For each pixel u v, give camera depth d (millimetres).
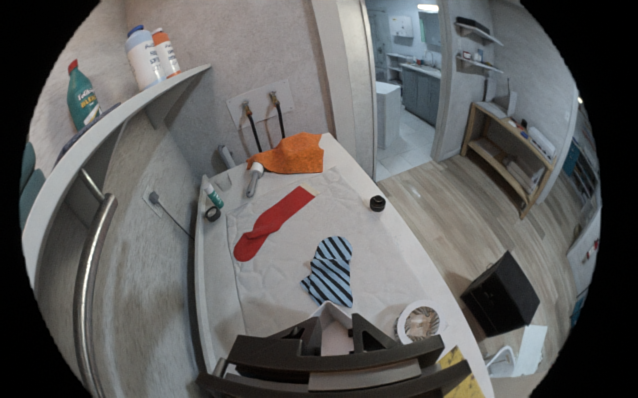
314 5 528
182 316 461
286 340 67
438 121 1620
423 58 2205
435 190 1681
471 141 1781
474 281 1013
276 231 592
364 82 1081
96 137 79
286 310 429
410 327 326
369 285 433
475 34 769
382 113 1889
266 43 659
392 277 432
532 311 352
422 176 1831
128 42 150
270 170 776
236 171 851
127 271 317
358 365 50
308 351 70
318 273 478
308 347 72
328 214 597
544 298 517
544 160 669
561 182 1031
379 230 525
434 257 1275
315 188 679
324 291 431
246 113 829
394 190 1787
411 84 2350
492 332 677
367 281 441
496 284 760
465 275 1095
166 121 731
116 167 365
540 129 792
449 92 1273
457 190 1617
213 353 357
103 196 109
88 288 56
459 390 170
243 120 899
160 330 331
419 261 440
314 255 517
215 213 632
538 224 999
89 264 67
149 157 570
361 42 868
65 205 140
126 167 418
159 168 635
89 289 57
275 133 1019
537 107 700
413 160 2011
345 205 607
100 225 94
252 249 561
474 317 856
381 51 3056
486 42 778
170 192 686
